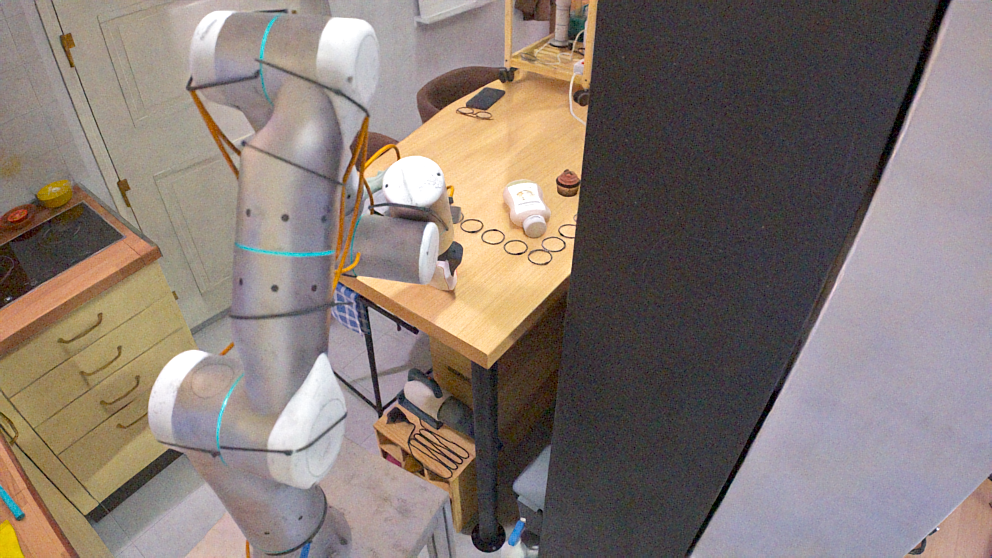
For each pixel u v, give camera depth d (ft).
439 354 6.039
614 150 2.571
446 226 3.242
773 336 2.571
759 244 2.377
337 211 1.958
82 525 4.939
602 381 3.484
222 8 6.541
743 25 1.951
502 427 6.401
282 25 1.792
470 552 6.051
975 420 2.105
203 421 1.929
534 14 11.751
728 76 2.085
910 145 1.783
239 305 1.869
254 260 1.818
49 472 5.092
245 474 2.183
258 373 1.885
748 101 2.089
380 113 9.782
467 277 4.217
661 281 2.805
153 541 5.939
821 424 2.613
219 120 7.210
